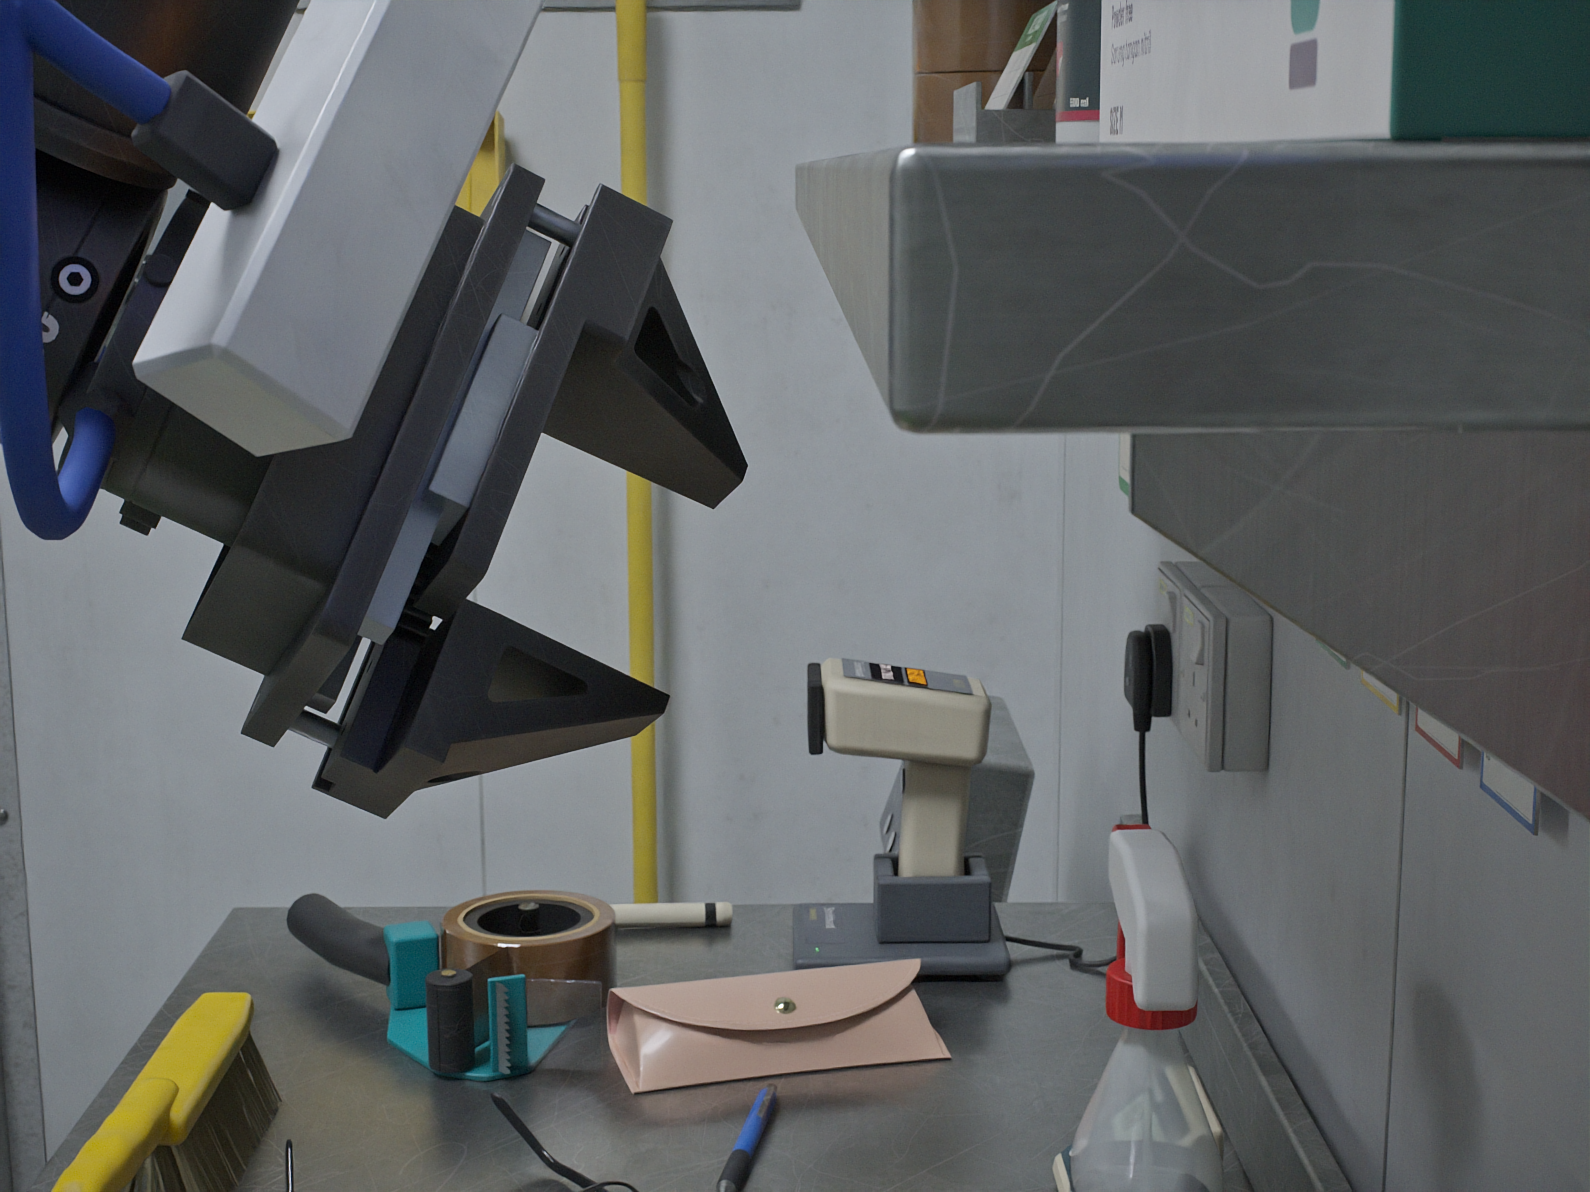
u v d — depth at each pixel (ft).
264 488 1.311
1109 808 5.972
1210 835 4.570
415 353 1.378
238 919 4.853
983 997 4.380
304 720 1.470
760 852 7.249
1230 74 1.152
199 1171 3.445
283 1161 3.665
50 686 7.129
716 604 7.098
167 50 1.284
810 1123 3.806
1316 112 0.969
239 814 7.212
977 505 7.046
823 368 6.963
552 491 7.027
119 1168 3.116
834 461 7.017
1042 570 7.086
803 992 4.085
